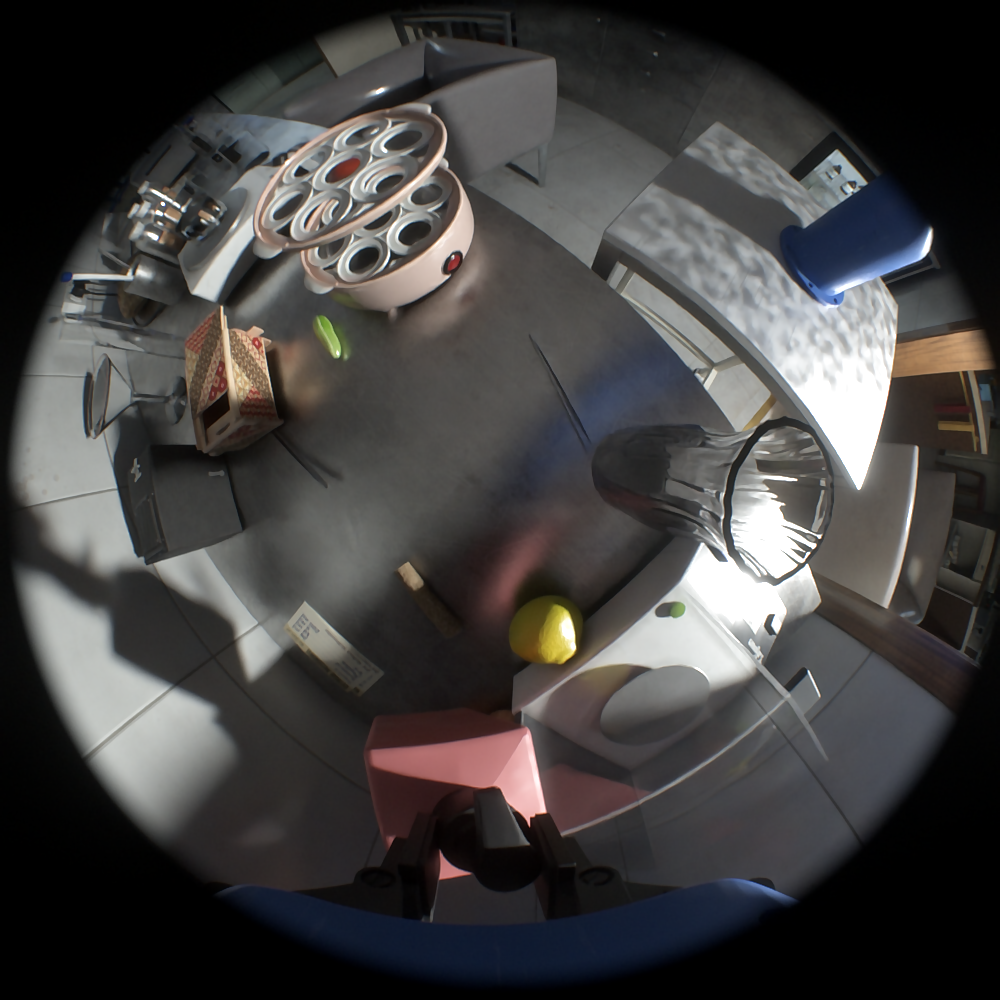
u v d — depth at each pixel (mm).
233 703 228
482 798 64
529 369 284
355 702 356
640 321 271
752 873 96
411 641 332
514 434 294
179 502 227
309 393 296
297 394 297
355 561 321
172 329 288
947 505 421
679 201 221
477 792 66
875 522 575
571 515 303
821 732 200
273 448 307
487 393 290
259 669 296
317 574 327
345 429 300
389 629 332
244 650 296
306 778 224
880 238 80
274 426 290
